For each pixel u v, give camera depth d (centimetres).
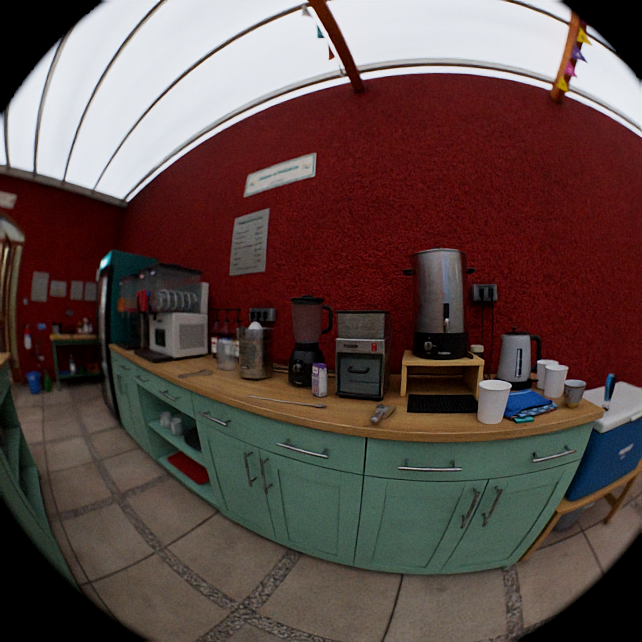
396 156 109.9
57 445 55.8
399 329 107.0
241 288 143.7
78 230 193.5
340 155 122.7
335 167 123.4
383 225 111.9
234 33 61.0
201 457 87.6
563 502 28.1
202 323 136.0
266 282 136.2
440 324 71.8
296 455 60.4
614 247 54.9
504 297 88.4
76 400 138.0
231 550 56.0
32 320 115.2
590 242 64.8
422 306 77.2
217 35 58.1
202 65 84.3
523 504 32.9
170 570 28.2
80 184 169.7
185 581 25.9
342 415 59.9
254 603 26.4
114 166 174.3
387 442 51.1
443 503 43.8
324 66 107.0
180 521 64.1
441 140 99.8
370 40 77.5
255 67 101.6
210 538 60.0
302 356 87.5
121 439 117.5
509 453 38.5
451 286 71.1
